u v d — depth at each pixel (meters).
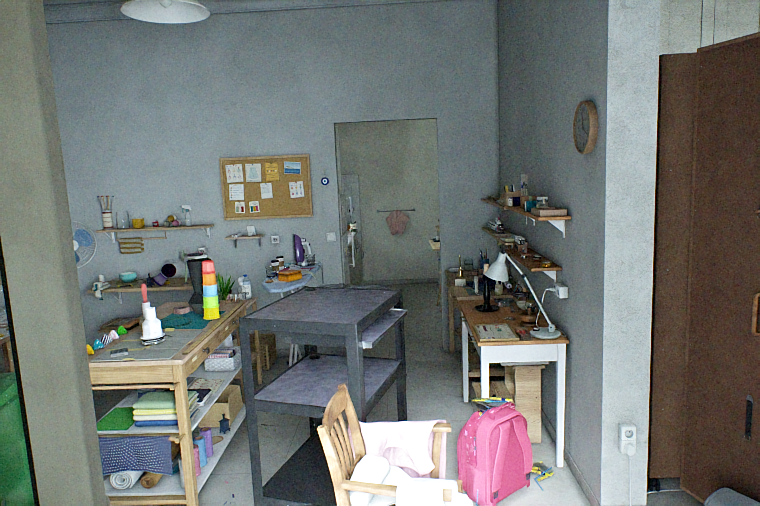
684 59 2.503
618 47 2.314
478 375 4.039
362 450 2.194
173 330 3.072
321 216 4.970
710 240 2.420
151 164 4.956
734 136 2.265
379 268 8.102
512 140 4.277
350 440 2.256
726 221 2.334
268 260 5.048
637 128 2.360
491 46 4.702
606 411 2.551
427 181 7.890
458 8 4.667
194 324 3.199
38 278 0.556
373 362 2.962
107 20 4.784
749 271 2.249
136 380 2.657
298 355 5.165
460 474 2.899
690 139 2.553
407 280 8.106
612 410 2.550
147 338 2.815
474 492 2.750
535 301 3.401
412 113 4.808
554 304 3.281
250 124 4.872
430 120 7.762
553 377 3.367
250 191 4.946
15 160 0.539
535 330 3.083
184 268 5.087
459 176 4.874
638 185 2.395
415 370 4.665
